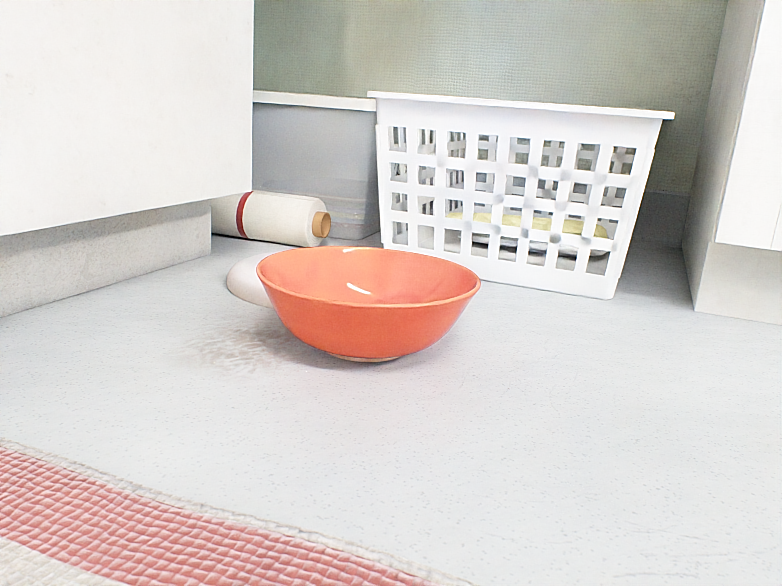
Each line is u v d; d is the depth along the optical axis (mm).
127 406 508
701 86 1264
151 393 532
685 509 427
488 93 1411
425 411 536
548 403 567
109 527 355
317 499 409
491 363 646
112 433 468
